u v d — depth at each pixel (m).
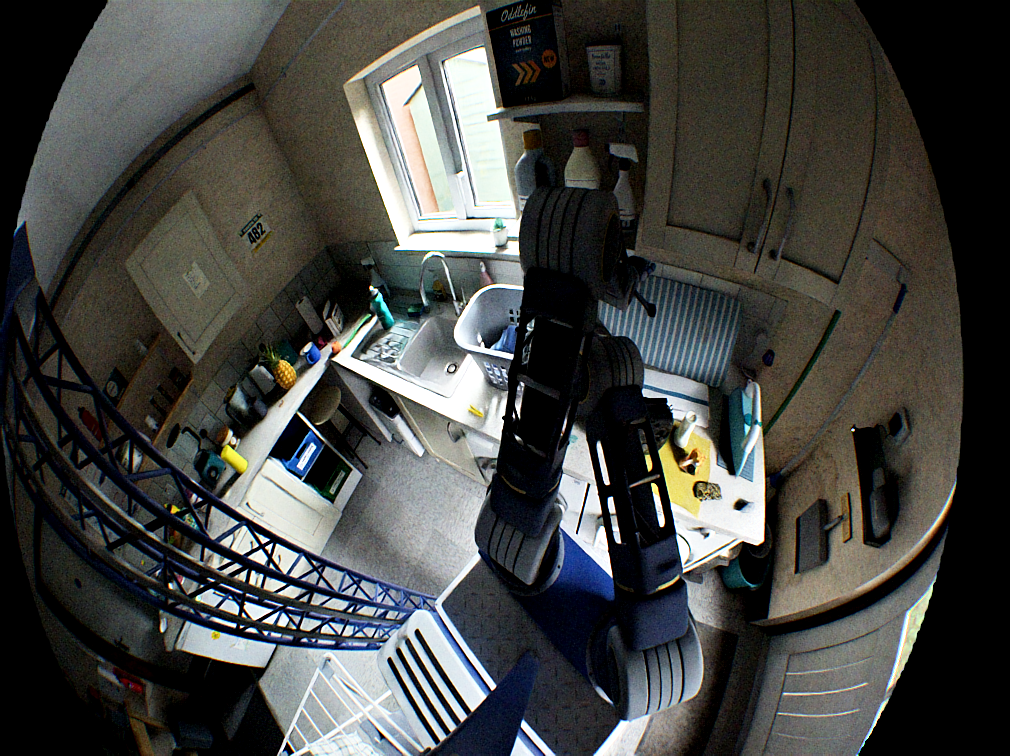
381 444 2.283
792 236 0.341
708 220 0.459
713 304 0.773
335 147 1.226
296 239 1.720
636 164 0.695
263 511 1.333
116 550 0.665
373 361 1.431
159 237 0.751
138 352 0.818
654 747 0.755
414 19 0.653
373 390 2.008
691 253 0.523
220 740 0.876
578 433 0.925
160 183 0.771
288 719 1.110
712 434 0.768
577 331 0.266
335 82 0.938
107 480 0.667
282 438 1.762
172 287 0.882
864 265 0.309
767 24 0.141
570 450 0.899
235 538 1.172
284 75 0.970
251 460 1.275
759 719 0.524
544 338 0.297
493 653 0.463
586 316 0.270
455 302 1.391
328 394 1.888
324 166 1.363
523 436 0.329
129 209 0.639
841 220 0.228
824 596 0.431
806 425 0.764
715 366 0.824
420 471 2.049
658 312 0.903
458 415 1.098
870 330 0.363
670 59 0.305
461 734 0.097
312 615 0.366
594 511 1.105
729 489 0.657
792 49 0.131
